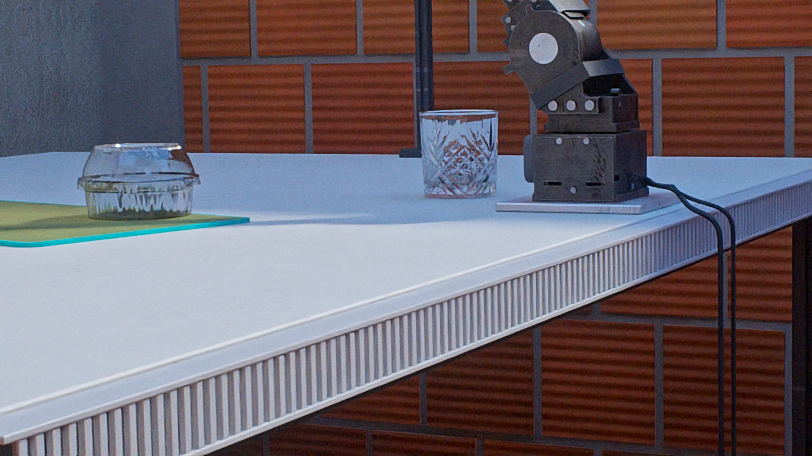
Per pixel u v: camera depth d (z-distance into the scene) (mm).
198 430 972
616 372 2905
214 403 986
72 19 3194
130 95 3247
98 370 969
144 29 3220
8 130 3050
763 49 2748
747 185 2075
